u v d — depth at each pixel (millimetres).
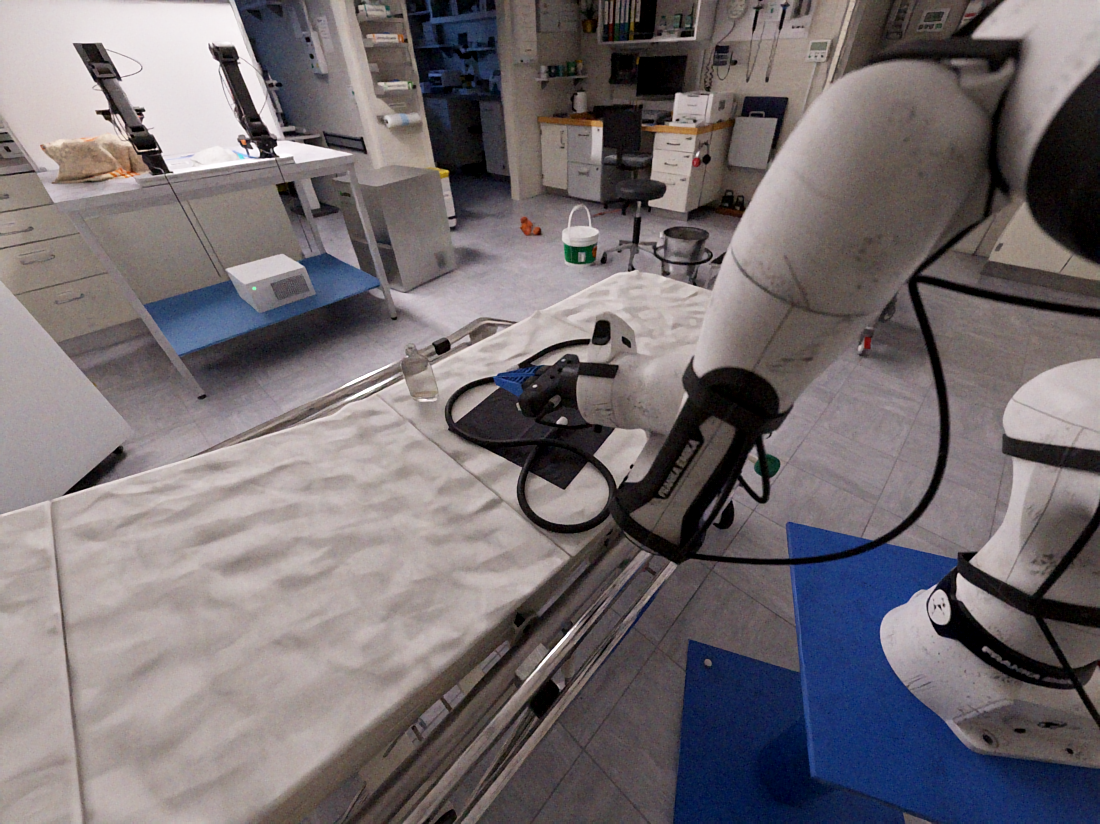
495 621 537
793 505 1491
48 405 1485
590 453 777
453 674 512
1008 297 262
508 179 5428
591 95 4694
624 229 3892
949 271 2989
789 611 1210
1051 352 2179
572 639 540
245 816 364
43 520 588
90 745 391
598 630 1184
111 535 581
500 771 484
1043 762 452
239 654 472
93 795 363
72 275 2240
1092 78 149
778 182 249
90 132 2014
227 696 437
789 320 275
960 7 2713
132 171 1843
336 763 417
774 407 301
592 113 4289
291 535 616
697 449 340
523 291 2916
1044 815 421
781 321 278
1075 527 365
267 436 800
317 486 705
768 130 3620
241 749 402
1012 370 2069
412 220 2789
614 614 1217
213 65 2216
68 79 1906
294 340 2480
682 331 1109
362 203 2219
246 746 404
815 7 3165
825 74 3304
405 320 2635
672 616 1208
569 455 774
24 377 1420
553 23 4089
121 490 649
